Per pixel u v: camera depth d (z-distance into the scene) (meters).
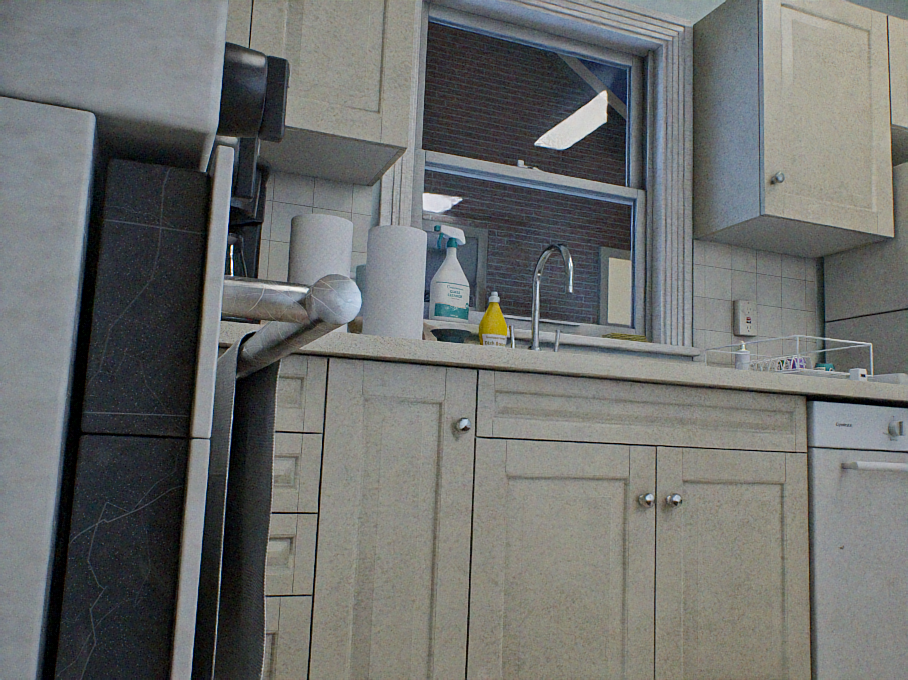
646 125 2.751
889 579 2.037
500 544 1.670
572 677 1.699
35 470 0.241
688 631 1.823
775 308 2.759
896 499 2.076
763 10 2.451
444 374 1.666
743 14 2.528
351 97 1.928
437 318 2.269
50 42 0.256
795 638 1.925
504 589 1.671
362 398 1.597
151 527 0.265
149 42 0.267
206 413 0.264
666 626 1.796
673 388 1.874
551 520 1.721
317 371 1.568
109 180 0.272
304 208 2.183
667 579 1.811
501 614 1.655
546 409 1.746
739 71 2.522
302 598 1.510
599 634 1.734
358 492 1.575
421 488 1.623
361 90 1.936
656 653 1.779
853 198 2.510
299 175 2.188
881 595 2.022
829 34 2.546
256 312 0.337
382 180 2.260
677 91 2.697
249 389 0.679
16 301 0.244
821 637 1.937
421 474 1.626
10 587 0.235
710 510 1.876
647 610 1.783
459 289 2.304
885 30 2.643
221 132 0.352
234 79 0.337
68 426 0.268
